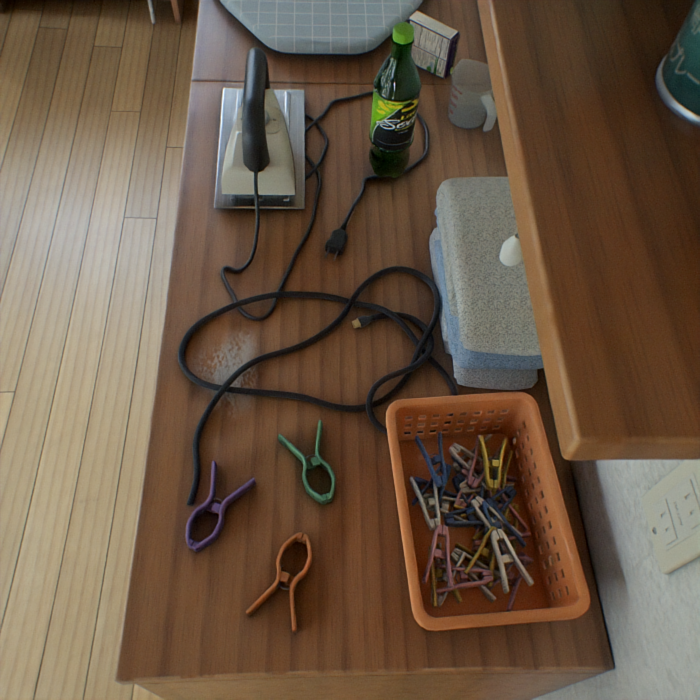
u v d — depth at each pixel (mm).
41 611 1451
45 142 2111
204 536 783
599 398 262
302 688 830
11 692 1380
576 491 831
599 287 288
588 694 811
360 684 813
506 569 758
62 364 1738
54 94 2214
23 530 1532
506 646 738
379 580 766
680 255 298
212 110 1127
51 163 2070
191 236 997
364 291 960
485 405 796
